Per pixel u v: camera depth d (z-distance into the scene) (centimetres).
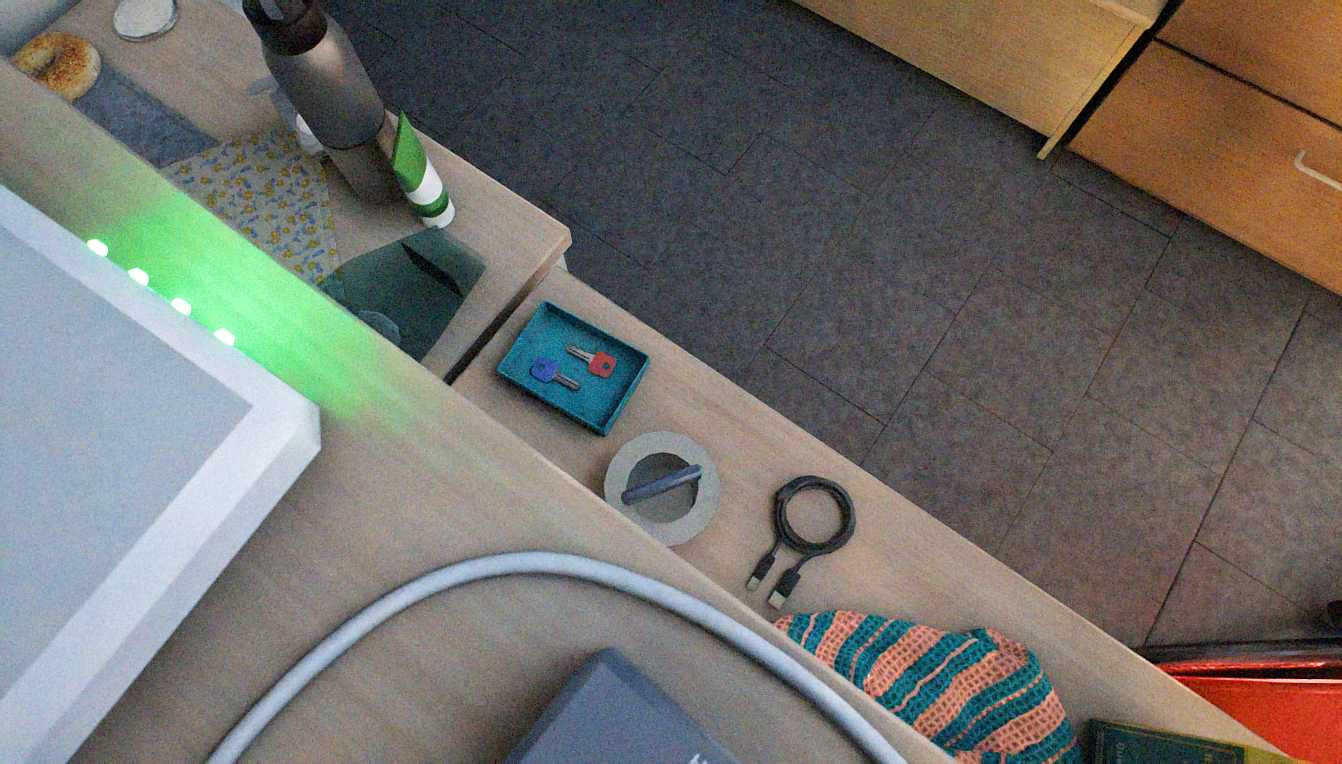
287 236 82.2
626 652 19.0
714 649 19.0
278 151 84.0
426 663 18.9
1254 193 152.0
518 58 190.5
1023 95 167.4
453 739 18.3
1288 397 158.1
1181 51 139.5
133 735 18.4
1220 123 145.0
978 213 173.8
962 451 154.9
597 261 170.5
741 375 161.1
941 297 166.7
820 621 64.3
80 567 16.5
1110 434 155.8
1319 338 162.5
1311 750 83.4
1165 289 166.9
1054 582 145.8
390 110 185.4
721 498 70.2
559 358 74.7
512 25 194.2
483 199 83.7
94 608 16.3
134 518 16.8
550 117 184.2
